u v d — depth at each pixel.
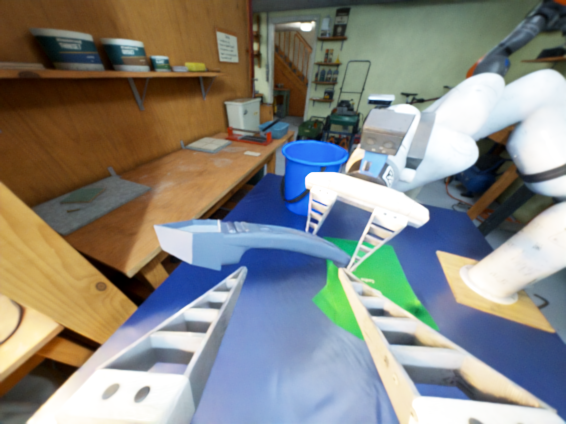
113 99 0.866
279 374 0.388
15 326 0.392
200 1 1.157
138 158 1.040
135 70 0.795
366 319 0.087
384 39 3.129
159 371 0.388
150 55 0.967
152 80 1.006
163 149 1.170
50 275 0.337
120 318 0.492
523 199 1.437
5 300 0.441
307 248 0.187
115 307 0.471
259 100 1.788
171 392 0.057
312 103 4.088
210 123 1.508
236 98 1.752
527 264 0.445
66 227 0.623
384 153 0.207
